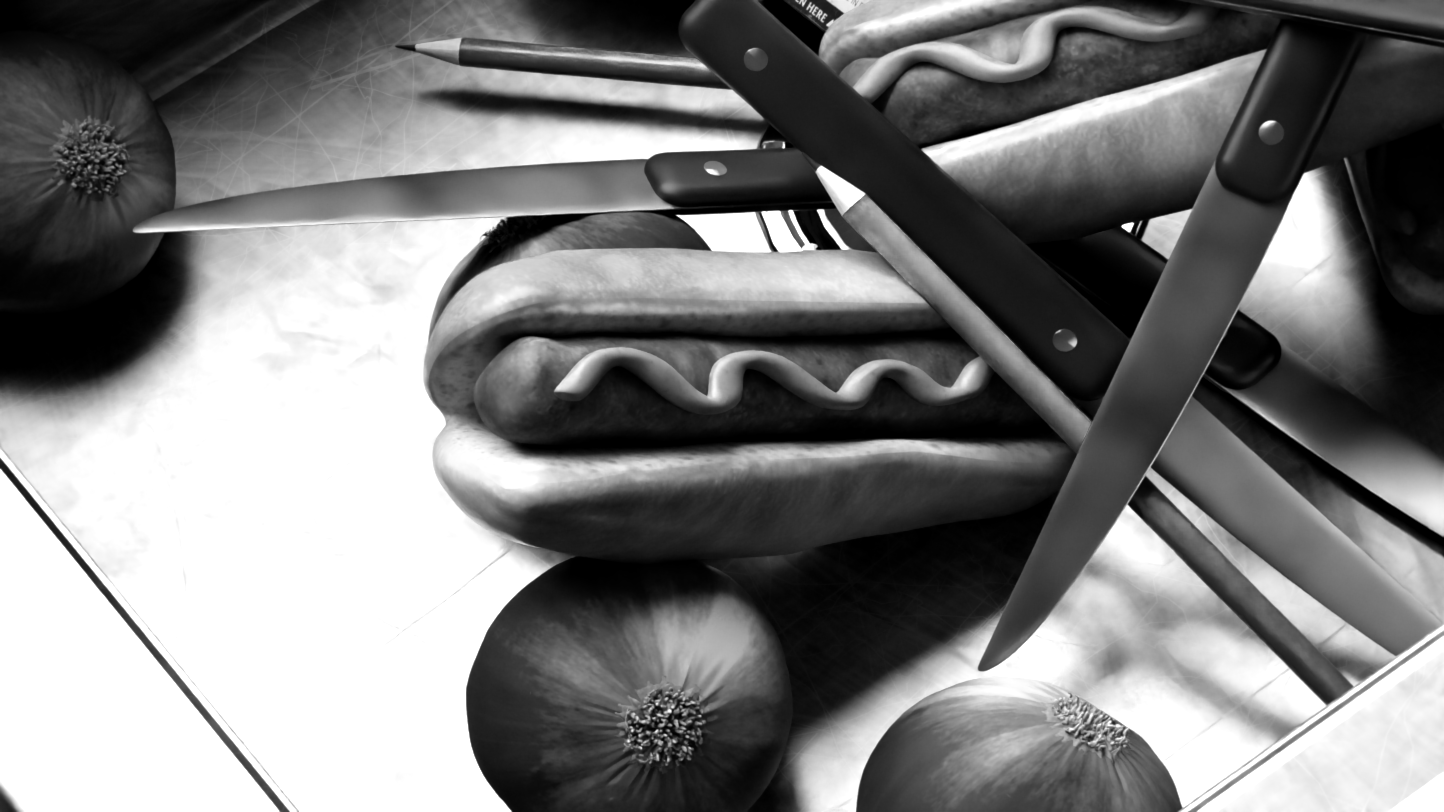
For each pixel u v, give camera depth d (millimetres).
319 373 899
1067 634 851
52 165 867
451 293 852
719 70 830
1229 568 822
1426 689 648
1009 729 773
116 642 671
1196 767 832
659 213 854
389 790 843
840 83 827
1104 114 824
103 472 890
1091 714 781
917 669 849
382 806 842
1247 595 821
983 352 824
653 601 794
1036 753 769
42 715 664
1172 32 820
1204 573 822
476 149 928
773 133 922
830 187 826
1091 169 828
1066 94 834
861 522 821
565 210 845
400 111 936
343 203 829
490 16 948
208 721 662
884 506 821
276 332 906
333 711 854
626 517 778
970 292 830
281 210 822
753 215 913
